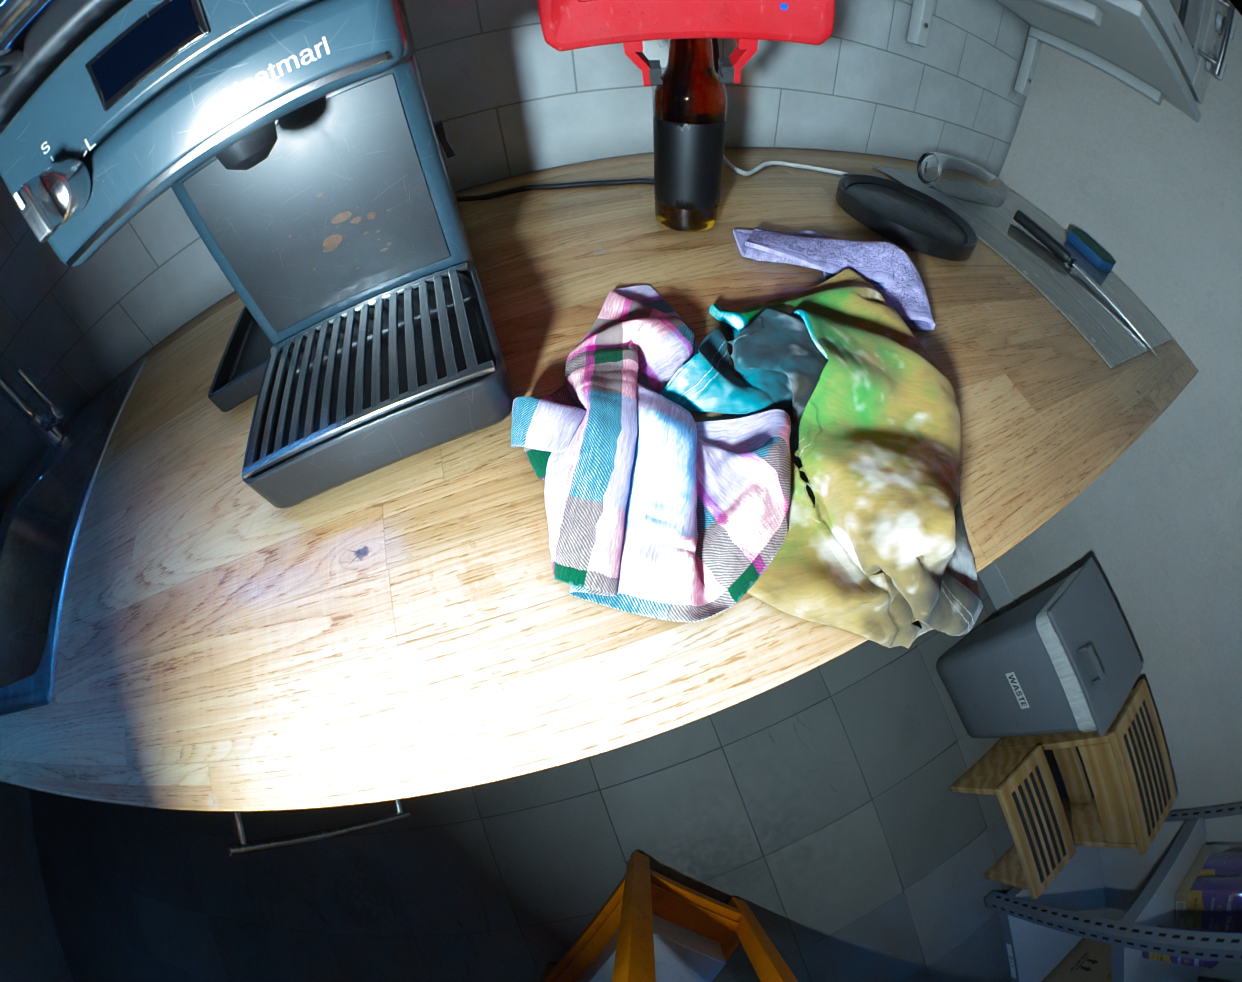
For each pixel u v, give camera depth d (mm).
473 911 738
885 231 346
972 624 174
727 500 203
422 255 250
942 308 293
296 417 205
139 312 344
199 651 186
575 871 796
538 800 886
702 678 176
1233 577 244
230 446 265
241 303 391
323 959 608
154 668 179
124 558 222
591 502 199
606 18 170
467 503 224
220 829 773
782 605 182
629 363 237
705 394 228
